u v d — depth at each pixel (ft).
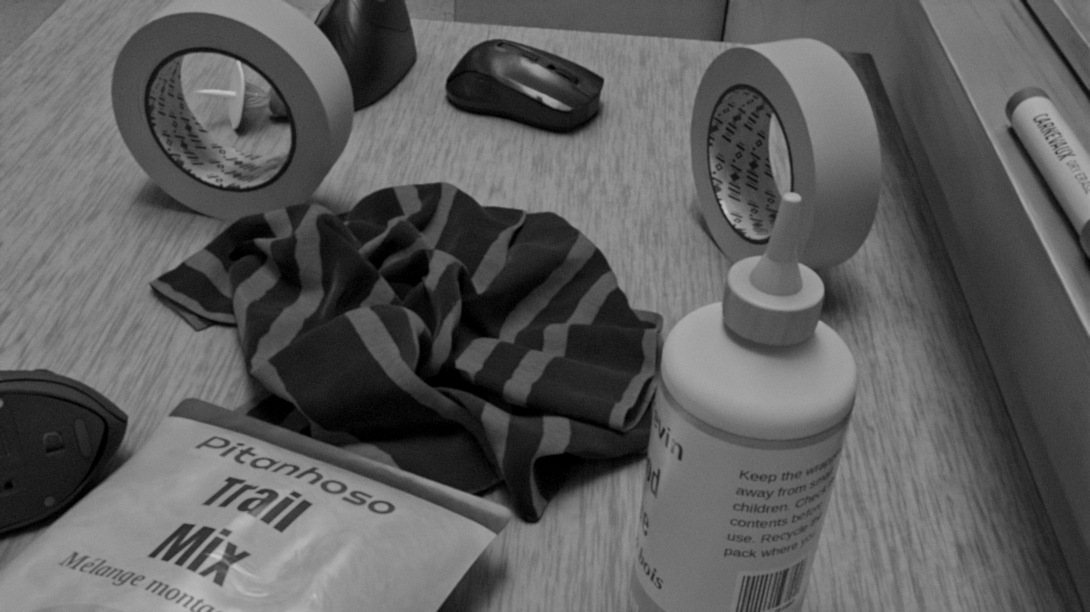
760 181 2.222
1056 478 1.857
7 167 2.322
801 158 1.924
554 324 1.946
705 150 2.198
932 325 2.061
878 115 2.708
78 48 2.768
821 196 1.911
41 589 1.298
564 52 2.894
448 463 1.669
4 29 8.648
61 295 1.999
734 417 1.165
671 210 2.324
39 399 1.531
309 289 1.958
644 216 2.301
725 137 2.185
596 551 1.602
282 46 1.996
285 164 2.121
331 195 2.302
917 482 1.743
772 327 1.159
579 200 2.336
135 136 2.149
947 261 2.229
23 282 2.022
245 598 1.291
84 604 1.267
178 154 2.170
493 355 1.848
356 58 2.547
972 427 1.849
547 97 2.521
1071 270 1.336
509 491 1.684
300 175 2.127
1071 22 1.777
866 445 1.802
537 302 2.008
